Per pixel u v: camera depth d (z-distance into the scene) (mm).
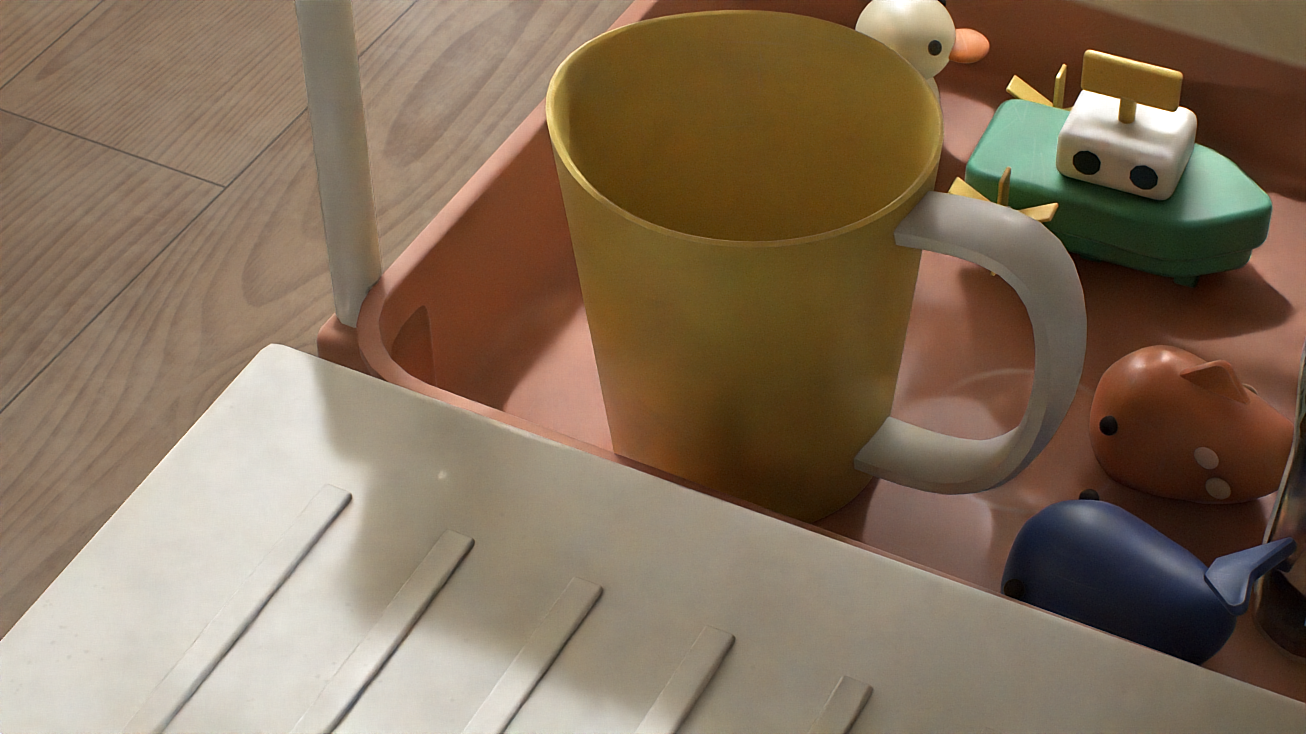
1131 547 765
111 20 1715
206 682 604
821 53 804
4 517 1382
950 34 920
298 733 590
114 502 1389
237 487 651
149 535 639
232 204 1571
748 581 625
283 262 1531
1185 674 601
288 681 604
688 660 605
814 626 614
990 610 617
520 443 661
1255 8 199
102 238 1550
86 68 1676
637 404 793
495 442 661
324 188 791
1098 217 883
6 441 1424
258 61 1677
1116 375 820
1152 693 597
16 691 603
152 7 1724
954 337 885
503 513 643
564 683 603
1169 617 750
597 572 628
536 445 660
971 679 602
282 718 596
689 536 636
